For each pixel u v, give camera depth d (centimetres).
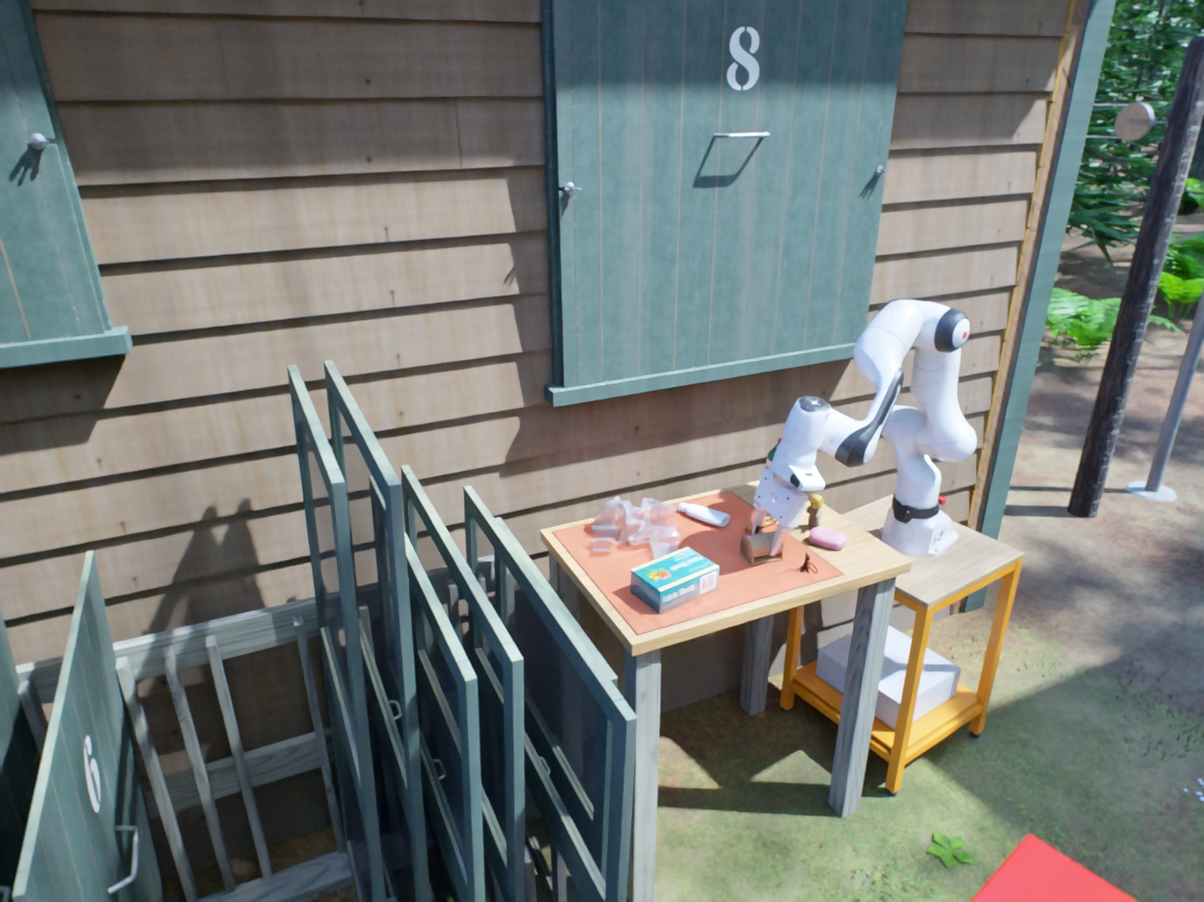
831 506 259.3
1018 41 223.7
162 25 143.5
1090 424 365.2
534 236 186.1
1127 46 709.9
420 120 166.7
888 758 226.4
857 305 226.4
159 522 173.6
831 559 192.5
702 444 228.4
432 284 179.7
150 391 163.5
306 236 165.2
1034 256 255.8
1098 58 235.2
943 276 243.2
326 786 199.5
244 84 151.2
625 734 118.8
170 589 180.7
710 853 212.7
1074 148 244.3
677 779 235.7
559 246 184.0
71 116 142.8
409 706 126.8
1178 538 359.4
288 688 201.6
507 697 122.7
